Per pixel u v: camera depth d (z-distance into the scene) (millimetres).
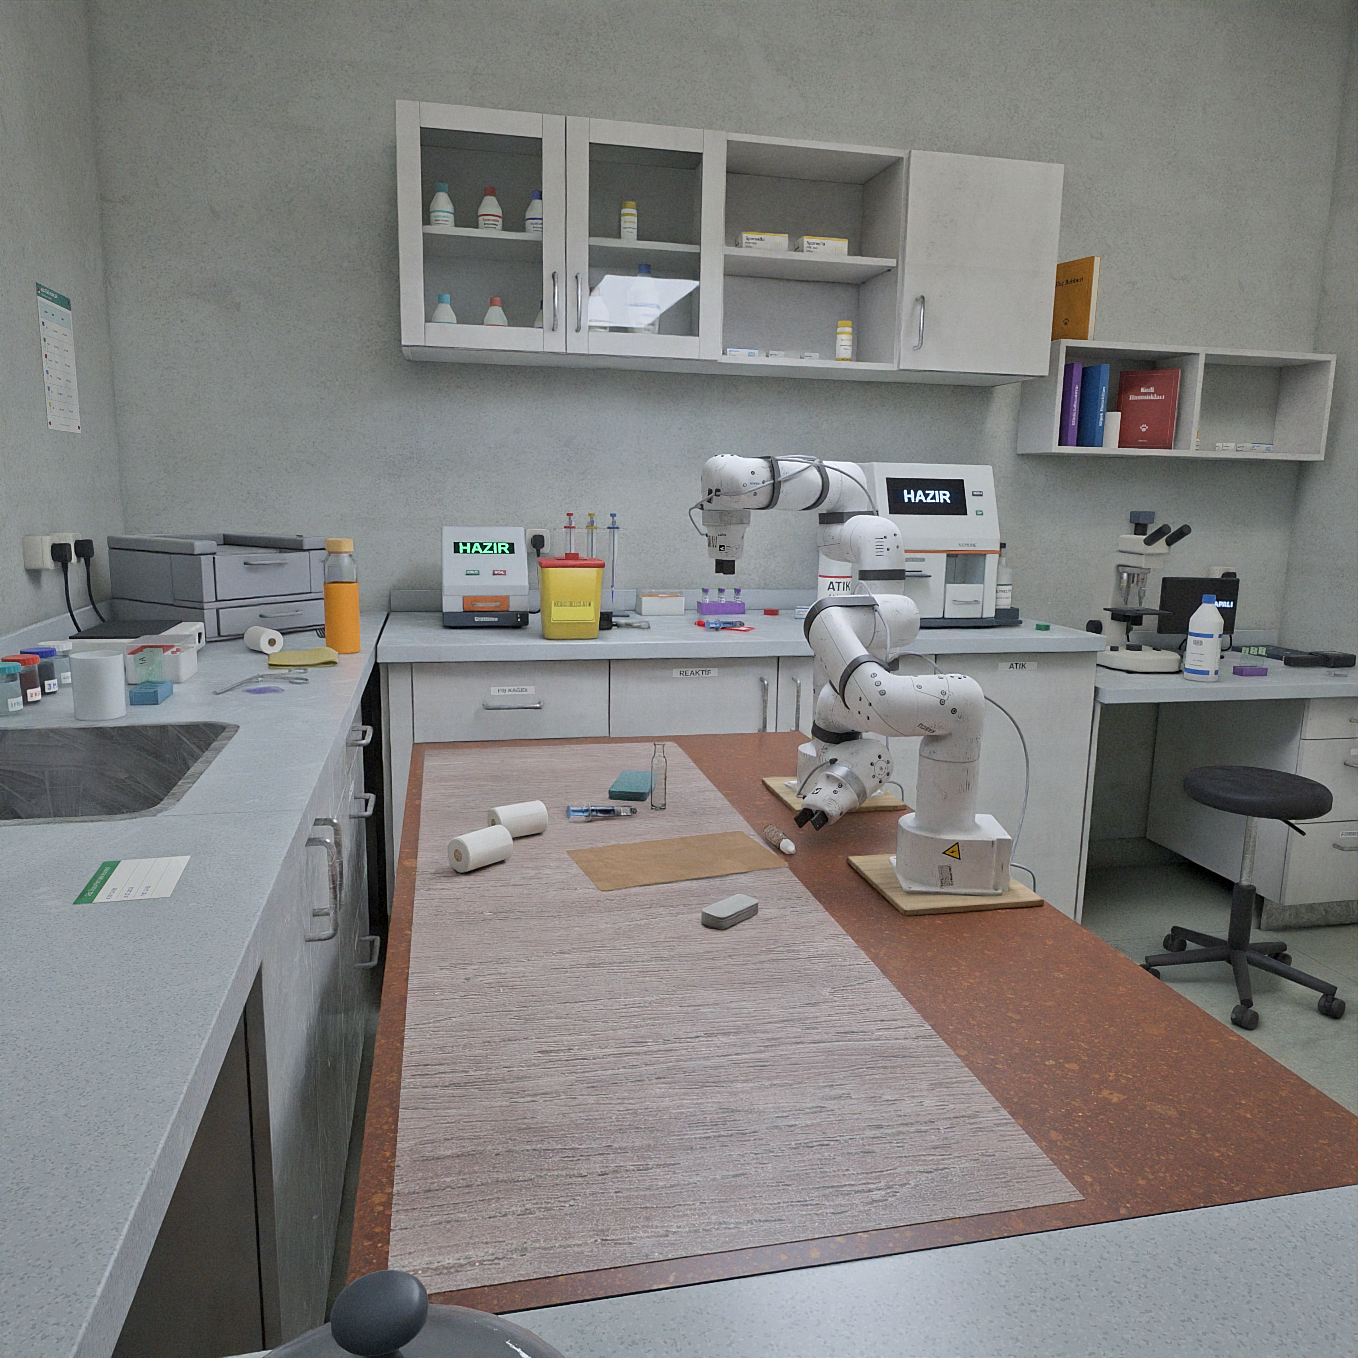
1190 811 3405
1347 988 2750
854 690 1384
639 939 1253
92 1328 448
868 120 3001
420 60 2721
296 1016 1259
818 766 1662
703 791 1874
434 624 2678
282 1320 1114
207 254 2691
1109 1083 966
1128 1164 849
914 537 2708
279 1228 1107
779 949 1233
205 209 2673
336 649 2174
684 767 2033
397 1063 975
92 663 1521
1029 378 2982
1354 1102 2227
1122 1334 446
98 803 1514
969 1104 926
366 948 2320
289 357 2776
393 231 2778
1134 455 3208
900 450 3196
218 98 2636
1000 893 1388
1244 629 3581
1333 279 3364
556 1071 966
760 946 1240
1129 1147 871
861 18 2947
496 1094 927
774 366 2816
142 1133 570
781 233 2994
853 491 1732
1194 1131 895
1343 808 3017
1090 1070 987
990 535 2757
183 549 2281
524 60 2775
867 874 1455
